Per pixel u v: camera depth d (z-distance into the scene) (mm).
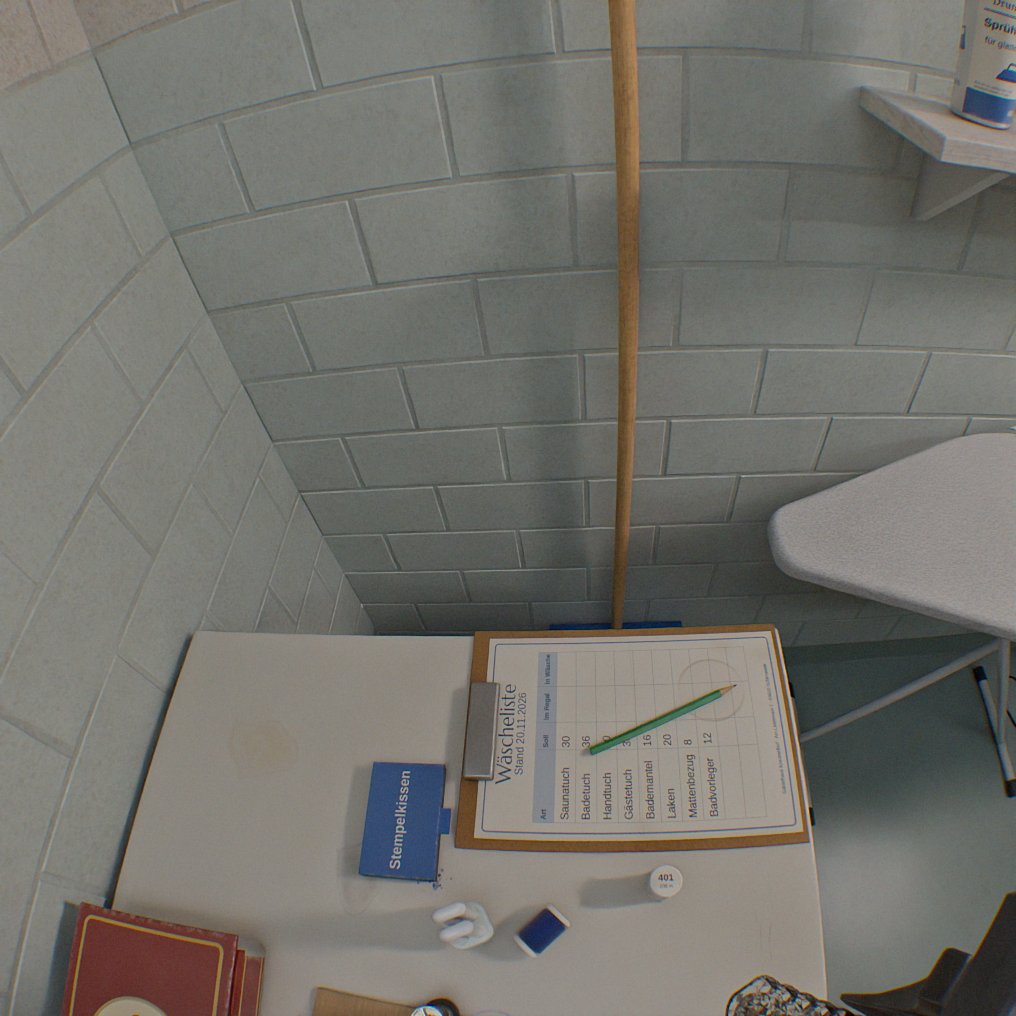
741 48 477
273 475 967
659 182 602
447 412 894
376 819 527
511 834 514
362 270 716
